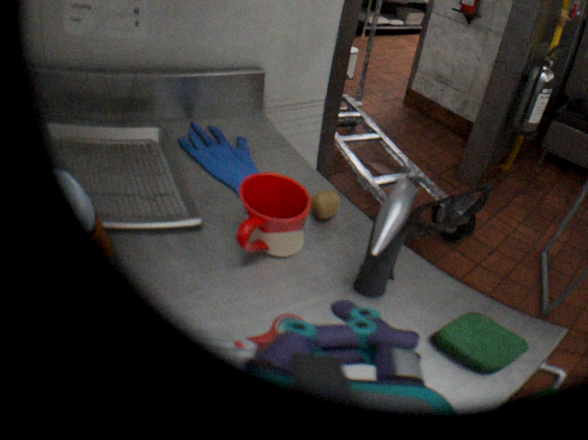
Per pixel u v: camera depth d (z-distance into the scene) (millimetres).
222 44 607
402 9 5593
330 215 433
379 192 1379
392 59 4170
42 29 236
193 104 545
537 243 1485
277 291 260
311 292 281
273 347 55
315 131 863
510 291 1100
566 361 552
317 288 292
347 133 2291
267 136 604
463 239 1477
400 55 4405
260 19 665
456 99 2742
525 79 1932
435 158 2259
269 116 737
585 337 694
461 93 2717
